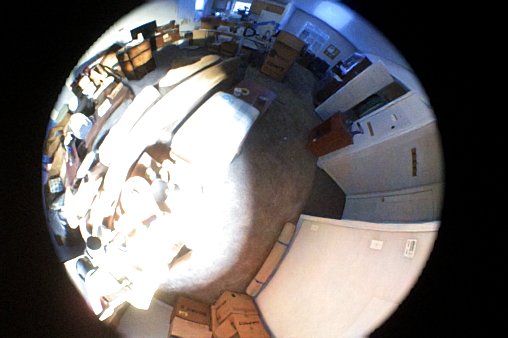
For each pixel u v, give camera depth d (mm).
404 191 502
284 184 1464
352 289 281
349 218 1529
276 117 1625
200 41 1411
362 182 1278
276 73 1721
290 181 1497
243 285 1102
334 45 1181
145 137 435
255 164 1402
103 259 89
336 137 1121
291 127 1674
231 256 1152
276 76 1794
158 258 367
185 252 1026
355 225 635
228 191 1271
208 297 945
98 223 231
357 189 1497
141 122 370
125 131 361
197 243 1089
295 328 303
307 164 1631
